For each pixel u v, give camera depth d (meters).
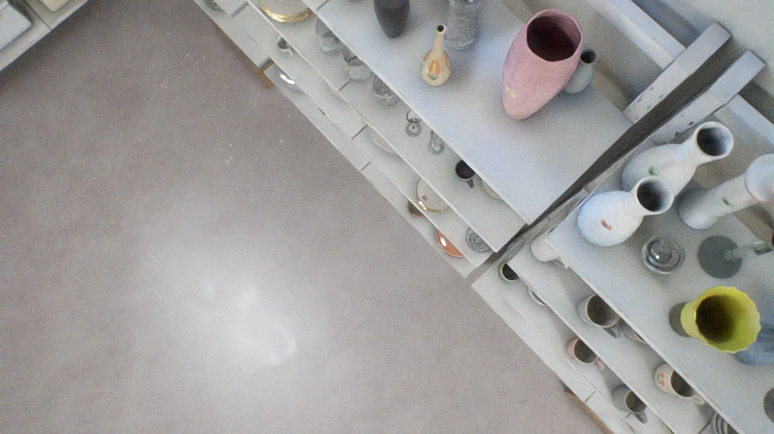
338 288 2.517
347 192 2.598
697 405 1.346
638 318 1.003
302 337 2.479
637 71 1.116
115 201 2.606
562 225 1.036
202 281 2.531
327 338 2.477
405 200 2.249
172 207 2.597
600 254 1.026
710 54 0.867
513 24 1.113
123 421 2.423
